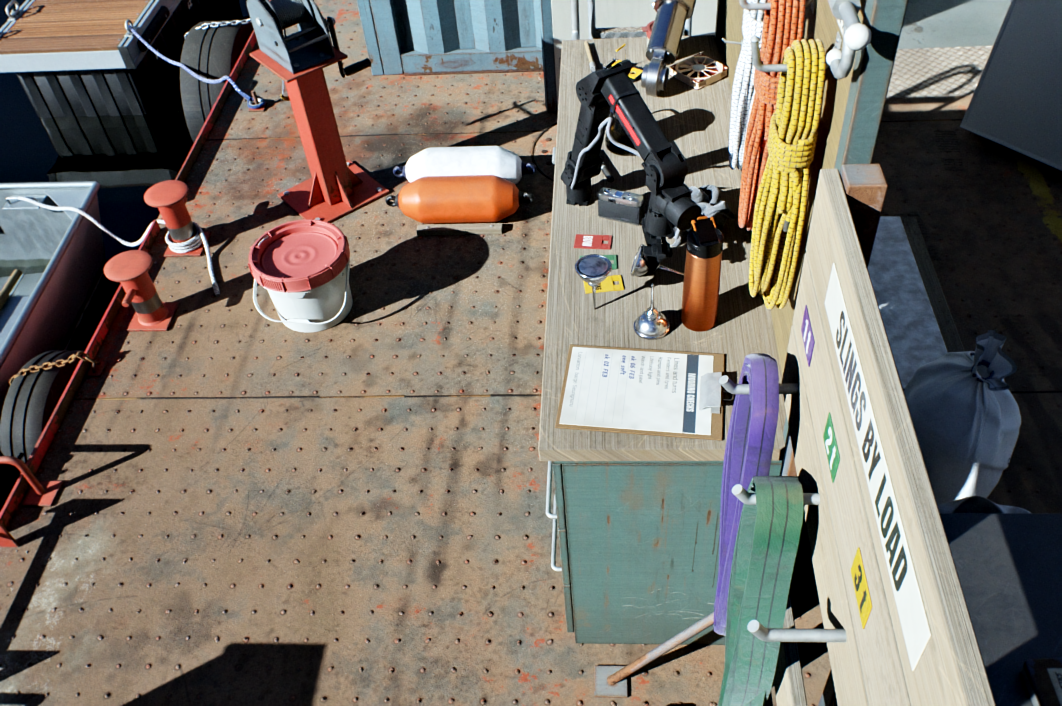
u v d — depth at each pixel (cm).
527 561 257.4
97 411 305.3
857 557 107.2
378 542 264.4
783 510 126.3
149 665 242.7
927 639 83.5
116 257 319.9
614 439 181.9
